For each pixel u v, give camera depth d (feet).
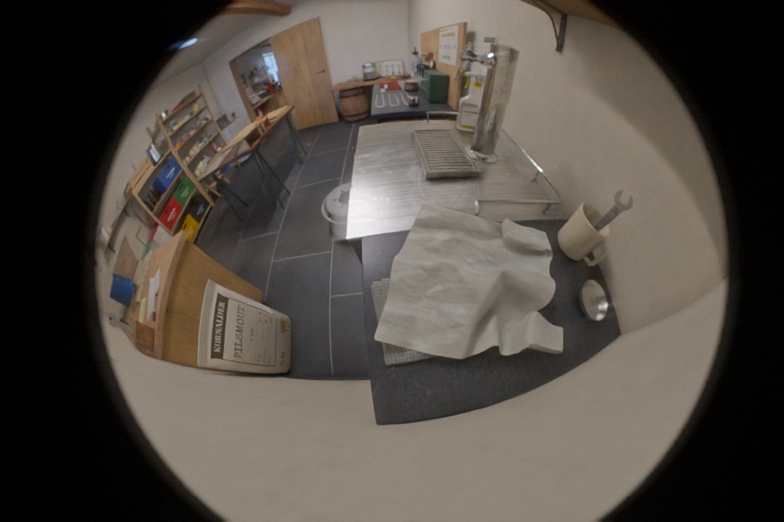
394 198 1.437
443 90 3.048
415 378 0.860
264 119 3.542
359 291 4.120
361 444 0.517
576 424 0.289
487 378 0.844
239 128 6.205
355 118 8.149
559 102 1.019
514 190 1.508
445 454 0.403
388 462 0.383
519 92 1.476
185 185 3.856
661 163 0.315
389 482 0.272
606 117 0.624
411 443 0.519
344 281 4.229
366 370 3.354
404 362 0.887
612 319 0.915
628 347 0.554
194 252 1.779
